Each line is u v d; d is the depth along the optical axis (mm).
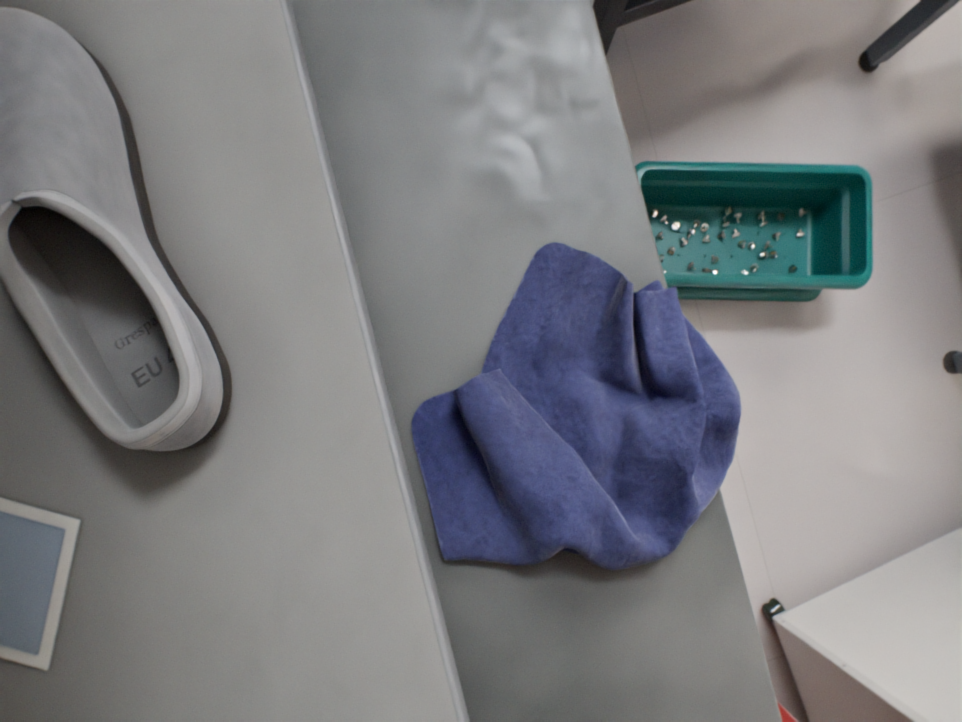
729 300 1253
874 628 1022
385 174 406
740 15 1273
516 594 396
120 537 369
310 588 367
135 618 367
